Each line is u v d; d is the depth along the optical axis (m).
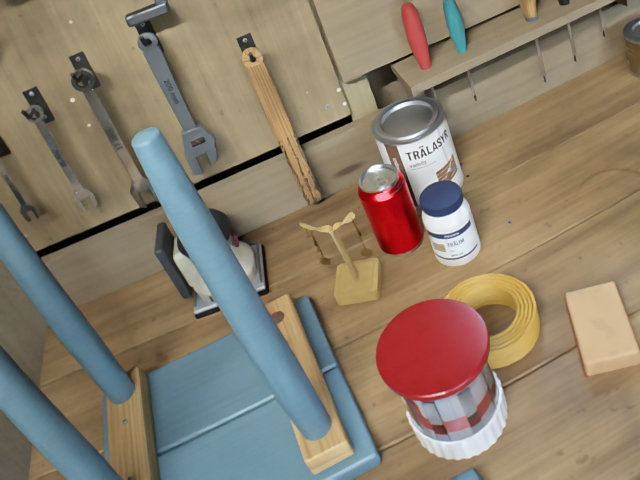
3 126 0.860
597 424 0.601
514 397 0.656
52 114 0.877
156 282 0.978
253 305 0.549
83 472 0.529
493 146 1.049
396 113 0.988
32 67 0.851
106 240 0.952
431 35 1.025
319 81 0.997
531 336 0.700
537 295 0.767
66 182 0.913
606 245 0.803
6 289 1.016
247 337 0.553
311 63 0.984
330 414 0.645
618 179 0.899
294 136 0.954
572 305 0.710
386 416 0.678
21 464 1.128
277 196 1.025
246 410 0.708
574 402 0.630
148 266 0.988
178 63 0.917
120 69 0.892
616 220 0.834
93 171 0.922
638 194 0.862
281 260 0.951
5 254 0.622
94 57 0.876
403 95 1.151
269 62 0.962
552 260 0.809
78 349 0.678
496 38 1.008
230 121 0.969
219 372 0.765
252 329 0.550
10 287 1.018
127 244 0.965
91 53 0.873
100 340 0.705
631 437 0.578
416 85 0.957
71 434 0.526
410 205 0.873
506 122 1.095
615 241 0.804
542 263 0.809
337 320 0.821
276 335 0.571
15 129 0.867
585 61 1.145
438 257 0.856
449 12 0.969
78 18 0.853
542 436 0.608
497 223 0.896
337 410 0.677
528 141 1.034
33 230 0.917
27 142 0.878
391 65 1.030
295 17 0.954
